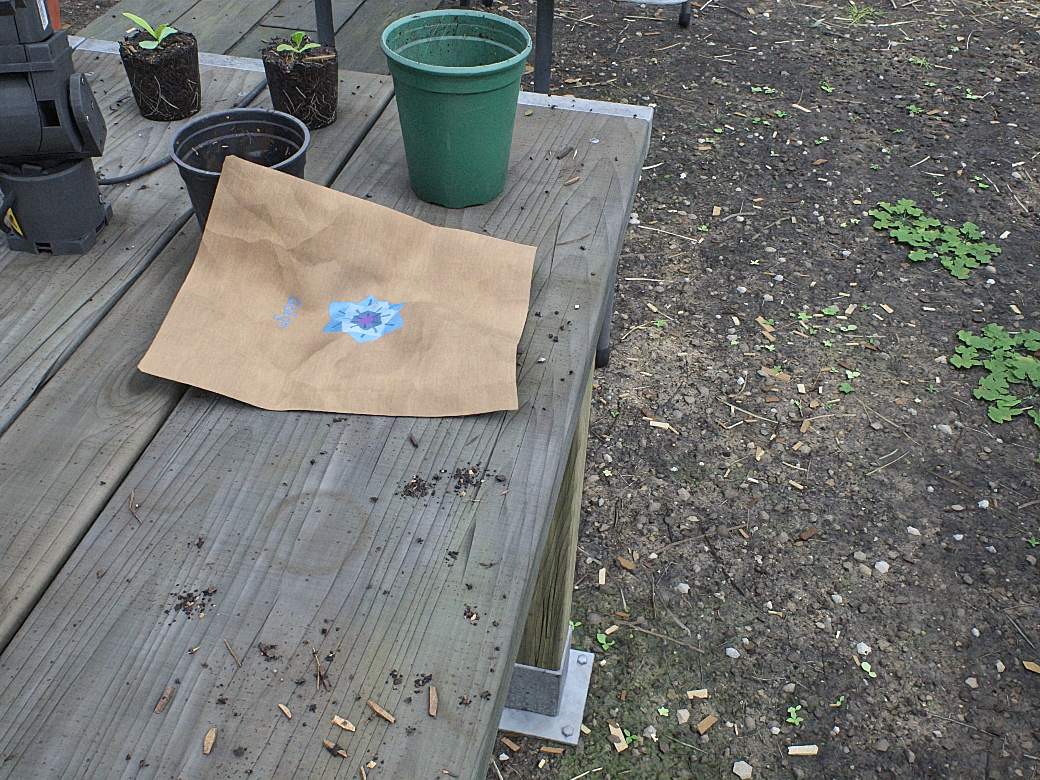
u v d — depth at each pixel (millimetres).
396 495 554
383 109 906
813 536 1609
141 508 541
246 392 601
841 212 2341
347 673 471
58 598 497
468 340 618
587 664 1414
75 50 967
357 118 878
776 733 1350
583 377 646
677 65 2910
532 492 559
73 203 696
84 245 710
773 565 1563
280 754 440
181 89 850
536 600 1211
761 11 3235
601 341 1862
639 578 1534
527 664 1295
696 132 2610
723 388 1860
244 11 3100
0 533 526
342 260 663
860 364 1930
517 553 527
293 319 663
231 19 3051
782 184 2429
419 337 636
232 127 703
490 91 711
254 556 520
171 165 809
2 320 656
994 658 1448
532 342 656
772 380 1882
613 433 1770
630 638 1455
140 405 601
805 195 2392
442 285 690
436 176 756
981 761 1329
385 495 554
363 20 3075
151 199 771
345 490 556
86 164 697
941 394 1872
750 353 1944
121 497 547
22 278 691
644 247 2207
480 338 618
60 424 587
